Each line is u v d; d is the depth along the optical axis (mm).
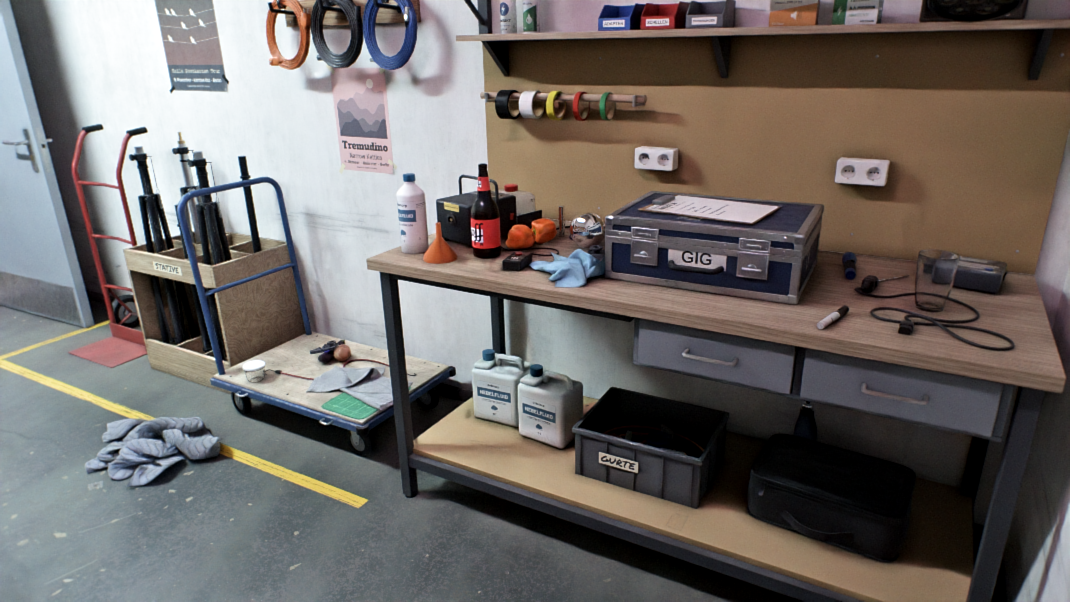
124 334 3773
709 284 1773
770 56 2021
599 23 2087
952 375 1421
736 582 2027
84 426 2937
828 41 1936
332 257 3217
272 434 2850
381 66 2600
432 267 2026
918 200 1950
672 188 2293
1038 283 1881
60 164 4120
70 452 2748
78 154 3530
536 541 2209
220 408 3064
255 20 2988
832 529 1870
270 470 2606
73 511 2395
